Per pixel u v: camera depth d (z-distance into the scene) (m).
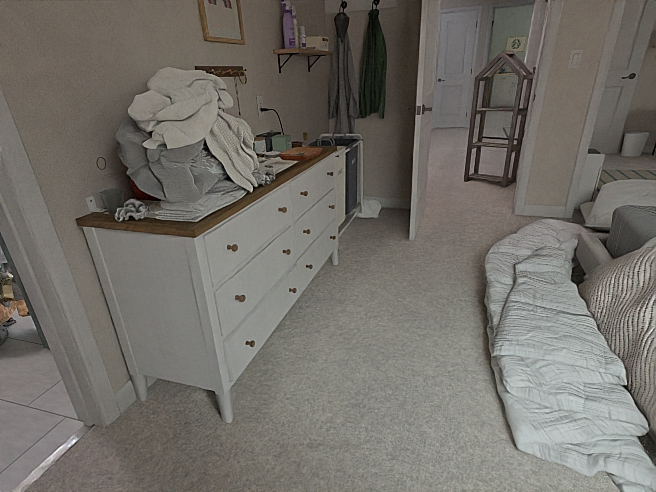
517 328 1.623
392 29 3.042
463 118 7.948
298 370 1.674
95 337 1.380
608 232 2.872
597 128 5.044
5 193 1.105
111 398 1.454
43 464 1.332
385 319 1.988
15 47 1.071
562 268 2.090
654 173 4.207
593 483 1.194
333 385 1.585
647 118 4.966
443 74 7.757
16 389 1.663
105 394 1.427
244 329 1.433
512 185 4.086
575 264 2.376
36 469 1.317
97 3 1.281
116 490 1.234
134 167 1.099
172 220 1.193
